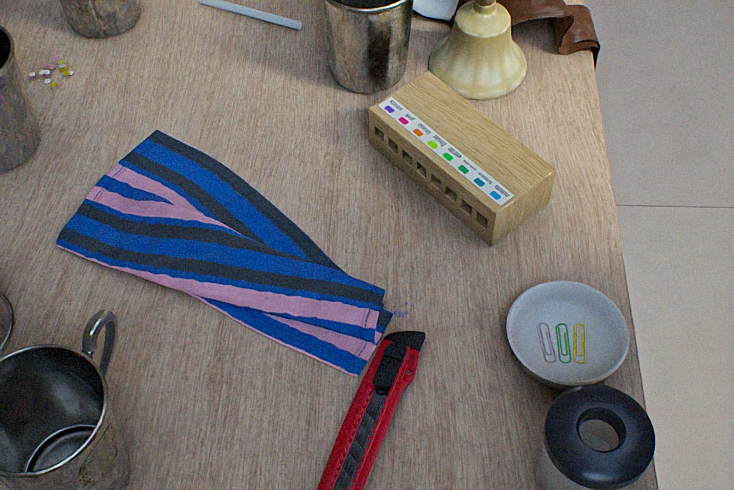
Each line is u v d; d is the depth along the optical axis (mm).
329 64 789
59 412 589
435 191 711
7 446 564
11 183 735
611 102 1814
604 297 638
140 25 842
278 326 653
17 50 825
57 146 758
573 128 760
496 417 611
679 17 1956
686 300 1546
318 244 696
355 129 763
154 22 844
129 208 712
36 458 596
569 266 680
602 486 522
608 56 1890
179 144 755
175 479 590
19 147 731
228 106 781
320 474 590
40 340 651
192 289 662
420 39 825
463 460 594
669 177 1701
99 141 760
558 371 626
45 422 589
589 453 527
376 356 632
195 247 678
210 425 611
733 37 1917
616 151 1740
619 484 522
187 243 682
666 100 1815
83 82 800
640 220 1645
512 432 605
